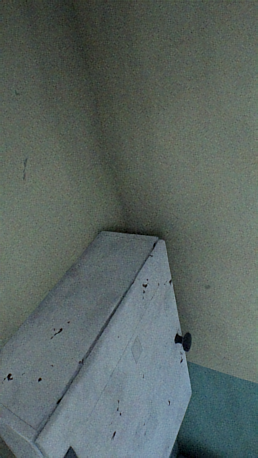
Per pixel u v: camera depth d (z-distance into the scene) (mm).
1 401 333
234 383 704
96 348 360
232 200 492
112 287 436
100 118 556
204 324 664
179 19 406
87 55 509
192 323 684
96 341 373
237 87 409
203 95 439
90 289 447
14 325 418
